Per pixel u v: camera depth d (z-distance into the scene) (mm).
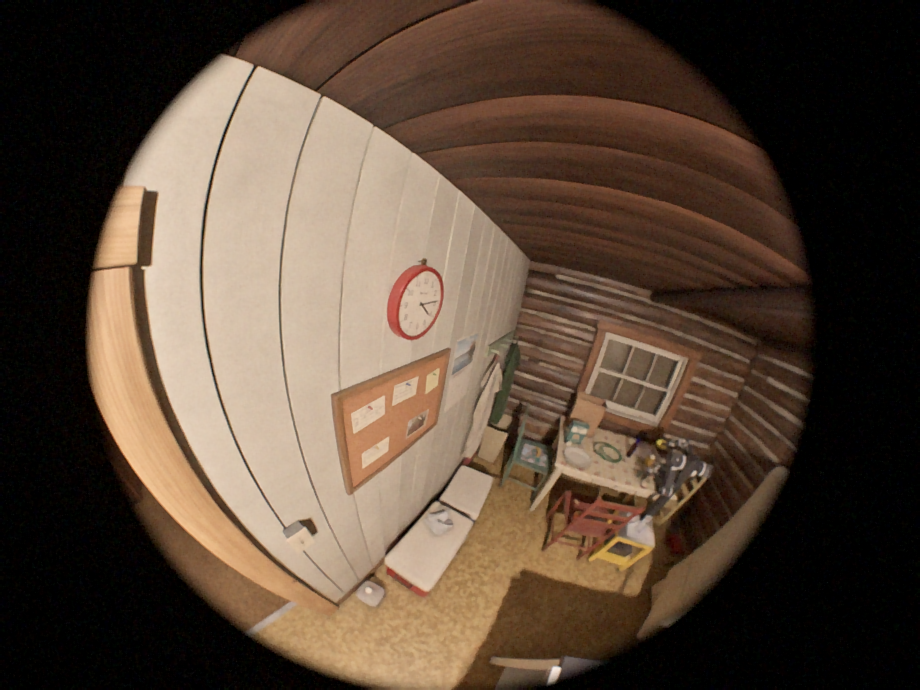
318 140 246
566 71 129
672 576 440
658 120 133
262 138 170
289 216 270
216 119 97
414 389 758
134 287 86
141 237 81
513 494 1805
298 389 375
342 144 287
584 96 161
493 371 1492
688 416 1395
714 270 479
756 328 760
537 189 531
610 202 450
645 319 1615
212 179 147
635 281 1394
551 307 2052
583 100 169
